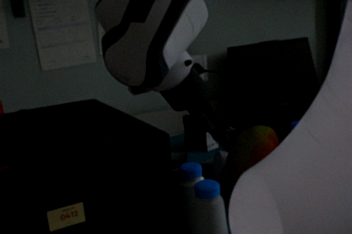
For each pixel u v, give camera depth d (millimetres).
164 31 490
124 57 539
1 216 542
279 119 1254
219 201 633
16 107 1058
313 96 1415
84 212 598
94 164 591
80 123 946
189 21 584
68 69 1106
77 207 591
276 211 309
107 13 638
